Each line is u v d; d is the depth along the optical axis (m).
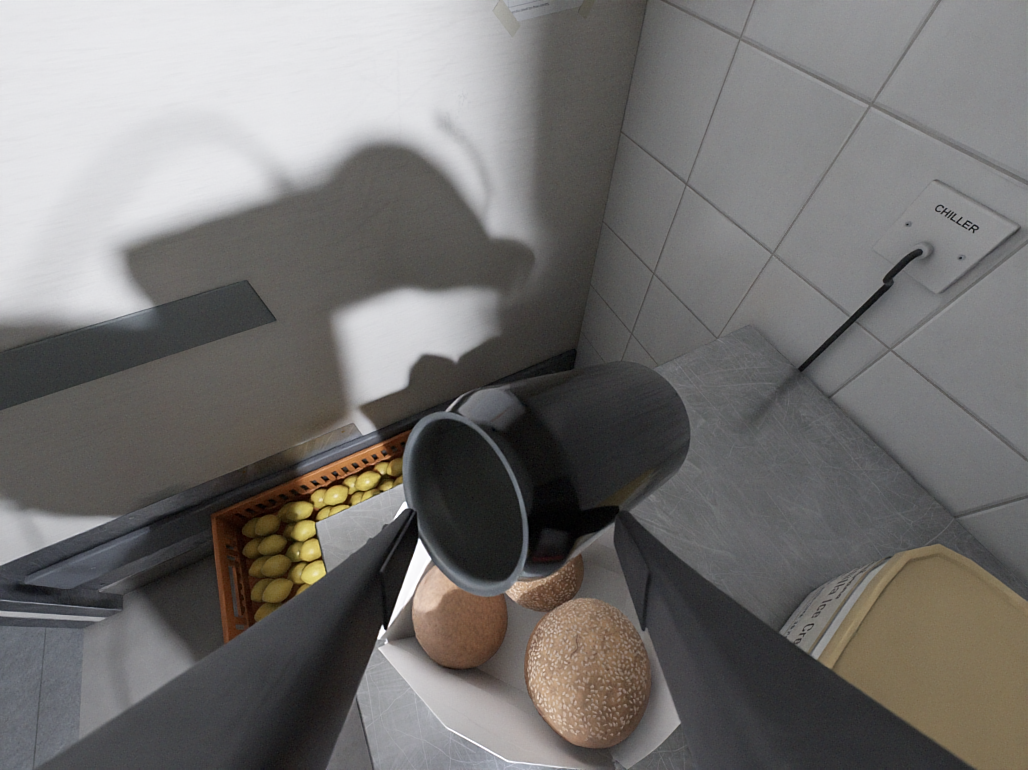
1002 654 0.318
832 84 0.463
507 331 1.128
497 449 0.108
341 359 0.917
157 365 0.722
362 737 1.059
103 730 0.062
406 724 0.389
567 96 0.694
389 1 0.498
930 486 0.535
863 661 0.314
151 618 1.206
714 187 0.654
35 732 1.065
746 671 0.074
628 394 0.158
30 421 0.692
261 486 1.109
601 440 0.130
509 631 0.431
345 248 0.718
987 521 0.492
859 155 0.466
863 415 0.579
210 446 0.935
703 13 0.563
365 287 0.800
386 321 0.893
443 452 0.160
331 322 0.826
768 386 0.602
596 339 1.226
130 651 1.162
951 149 0.398
